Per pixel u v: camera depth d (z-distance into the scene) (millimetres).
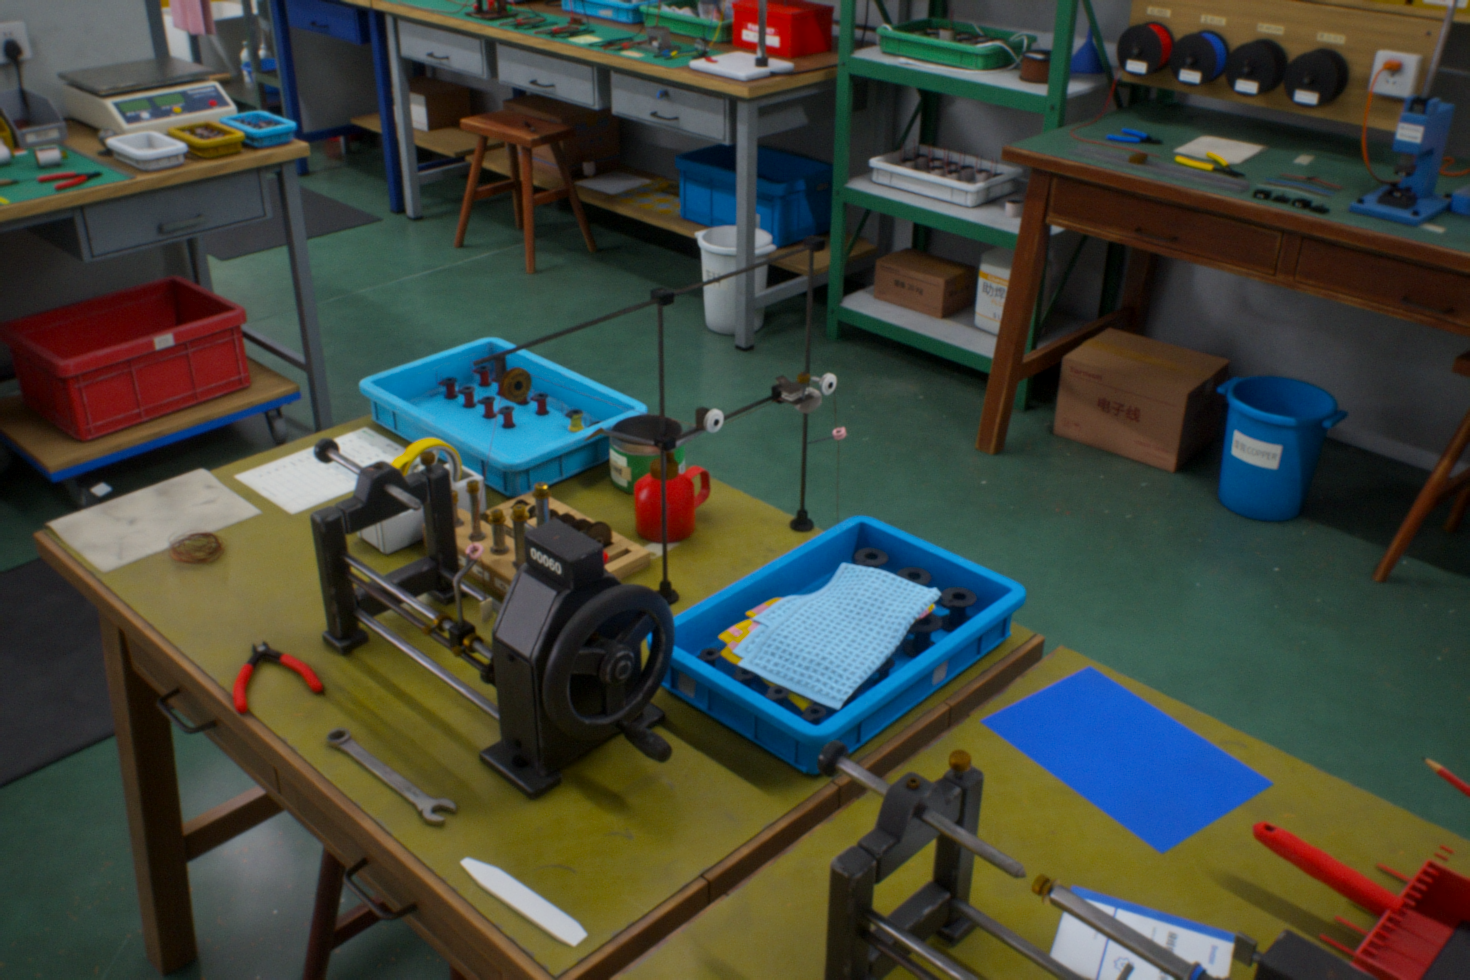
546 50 4307
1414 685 2737
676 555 1745
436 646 1570
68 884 2242
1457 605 2986
